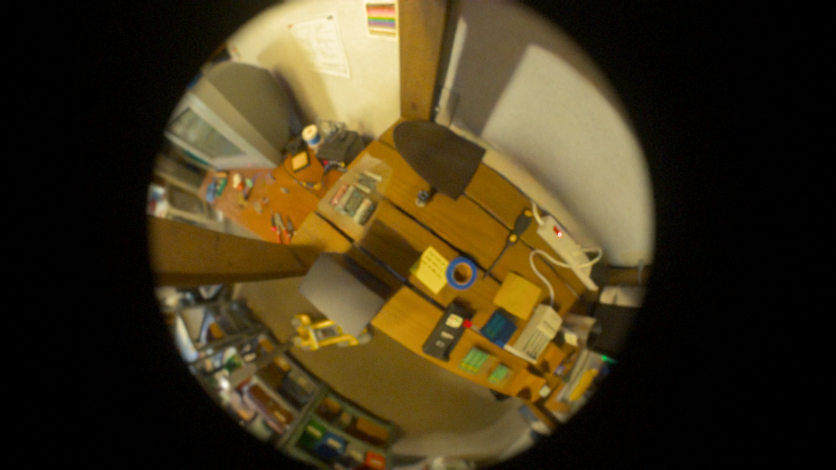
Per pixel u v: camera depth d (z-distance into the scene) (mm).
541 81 138
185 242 81
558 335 246
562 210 301
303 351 1105
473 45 155
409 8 118
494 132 291
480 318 275
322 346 1125
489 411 916
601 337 168
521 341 244
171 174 783
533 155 264
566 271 287
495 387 234
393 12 147
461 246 307
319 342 981
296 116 941
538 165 272
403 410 971
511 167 336
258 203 545
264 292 1219
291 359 1077
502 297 282
